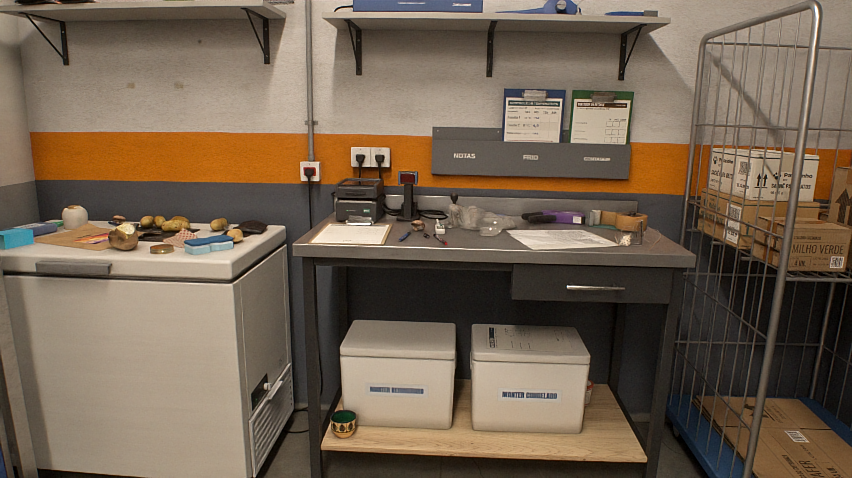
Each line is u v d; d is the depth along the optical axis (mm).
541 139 2143
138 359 1757
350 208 2004
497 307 2324
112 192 2299
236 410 1778
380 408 1965
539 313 2321
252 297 1856
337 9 1928
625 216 1936
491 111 2155
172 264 1677
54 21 2146
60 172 2292
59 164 2285
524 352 1907
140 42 2161
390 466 2080
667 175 2174
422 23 1951
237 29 2134
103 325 1737
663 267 1654
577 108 2097
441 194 2234
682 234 2158
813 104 2086
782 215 1760
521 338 2026
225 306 1702
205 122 2218
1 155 2117
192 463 1830
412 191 2101
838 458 1821
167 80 2189
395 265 1713
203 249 1738
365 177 2234
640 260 1638
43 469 1982
